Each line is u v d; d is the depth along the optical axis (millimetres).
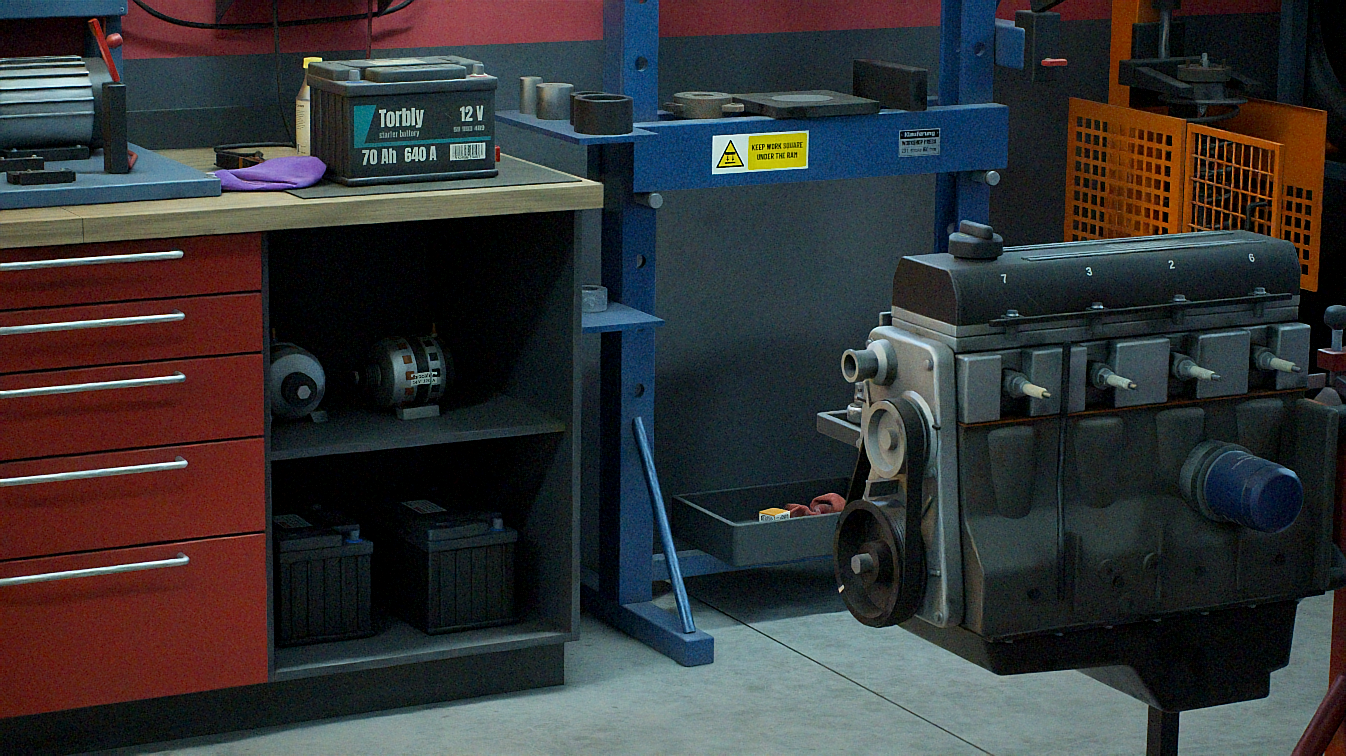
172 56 5721
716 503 6197
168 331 5103
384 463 6037
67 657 5130
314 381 5419
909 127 5984
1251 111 6509
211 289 5123
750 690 5613
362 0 5868
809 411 6484
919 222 6519
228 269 5130
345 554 5475
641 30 5744
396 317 5990
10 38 5579
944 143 6027
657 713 5479
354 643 5496
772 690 5615
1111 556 3486
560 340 5511
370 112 5271
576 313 5458
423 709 5485
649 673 5704
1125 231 6337
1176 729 4226
